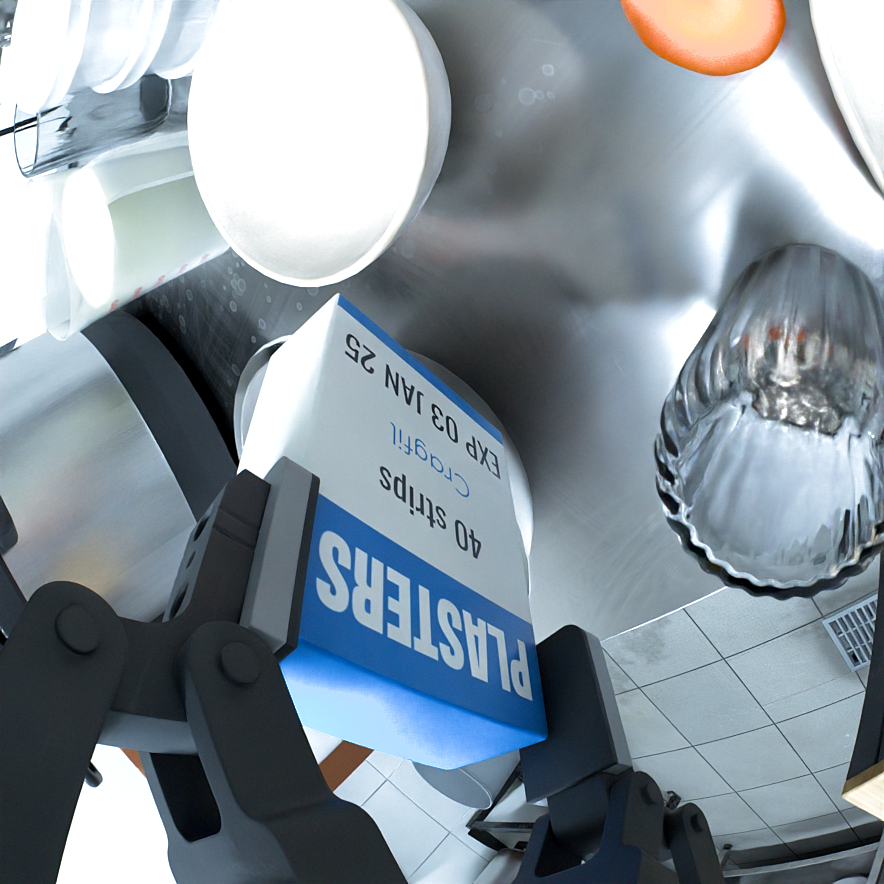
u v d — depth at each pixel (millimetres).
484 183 223
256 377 255
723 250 182
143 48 300
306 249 233
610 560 272
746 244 176
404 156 223
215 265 347
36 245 516
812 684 1143
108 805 1084
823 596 1048
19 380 331
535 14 175
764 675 1223
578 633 123
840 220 150
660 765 1596
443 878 1542
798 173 152
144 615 353
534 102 195
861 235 148
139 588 347
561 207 210
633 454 240
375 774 1668
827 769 1200
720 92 155
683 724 1457
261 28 195
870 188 138
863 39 95
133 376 372
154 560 356
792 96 140
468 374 272
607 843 79
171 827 55
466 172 225
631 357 222
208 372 406
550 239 219
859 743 305
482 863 1632
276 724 58
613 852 76
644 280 205
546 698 119
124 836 1054
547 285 229
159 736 56
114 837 1035
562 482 268
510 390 262
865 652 1023
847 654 1052
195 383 425
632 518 254
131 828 1080
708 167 171
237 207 238
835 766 1181
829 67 89
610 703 109
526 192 215
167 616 75
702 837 91
